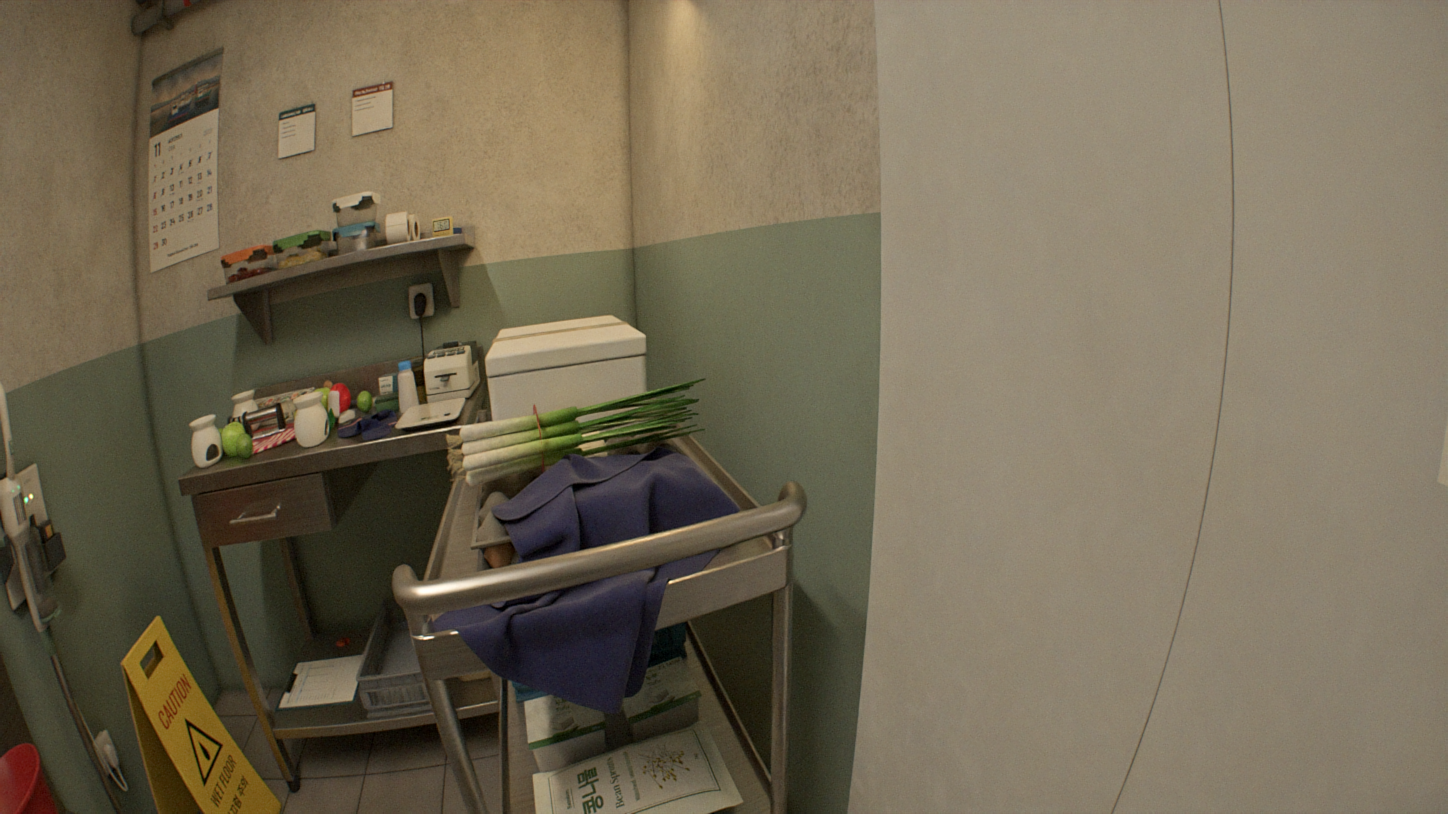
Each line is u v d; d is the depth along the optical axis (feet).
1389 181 0.217
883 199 1.355
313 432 3.009
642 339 2.616
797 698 2.579
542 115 4.779
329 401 3.531
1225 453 0.555
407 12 3.907
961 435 1.174
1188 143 0.555
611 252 5.371
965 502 1.176
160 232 2.864
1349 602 0.315
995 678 1.093
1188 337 0.611
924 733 1.362
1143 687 0.702
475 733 4.417
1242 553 0.521
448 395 4.092
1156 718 0.666
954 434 1.197
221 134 3.120
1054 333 0.890
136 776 1.783
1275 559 0.459
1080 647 0.855
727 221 2.861
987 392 1.082
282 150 3.541
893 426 1.427
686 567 1.771
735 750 2.456
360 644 4.370
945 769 1.271
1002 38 0.885
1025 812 0.976
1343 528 0.338
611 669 1.432
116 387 2.432
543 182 4.922
